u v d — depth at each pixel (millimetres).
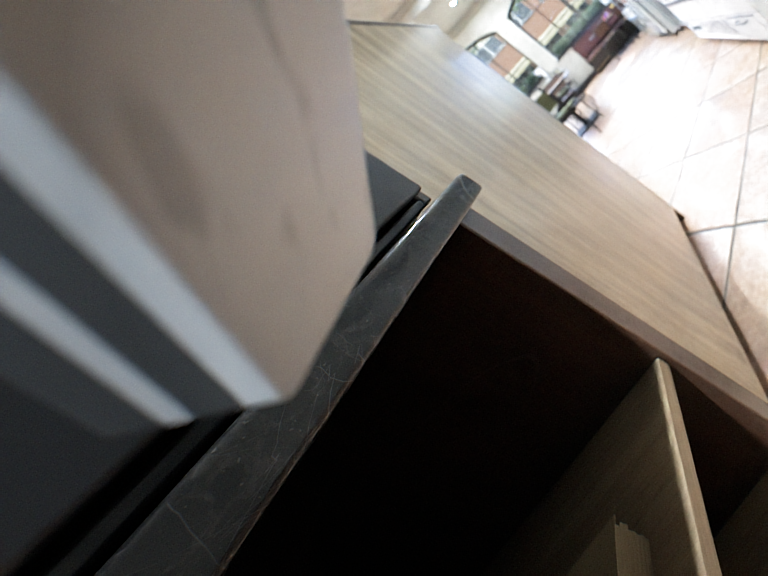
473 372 334
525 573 319
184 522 102
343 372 156
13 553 89
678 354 386
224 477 113
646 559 247
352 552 332
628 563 237
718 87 2091
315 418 138
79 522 118
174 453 124
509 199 631
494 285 328
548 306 340
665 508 264
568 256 613
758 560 367
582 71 8085
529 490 359
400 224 274
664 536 252
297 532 321
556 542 316
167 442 152
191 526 103
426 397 329
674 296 777
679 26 3943
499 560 352
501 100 1051
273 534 317
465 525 350
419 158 547
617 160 2666
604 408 364
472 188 338
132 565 93
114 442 110
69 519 97
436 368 327
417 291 316
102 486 104
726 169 1453
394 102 629
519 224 589
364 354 167
